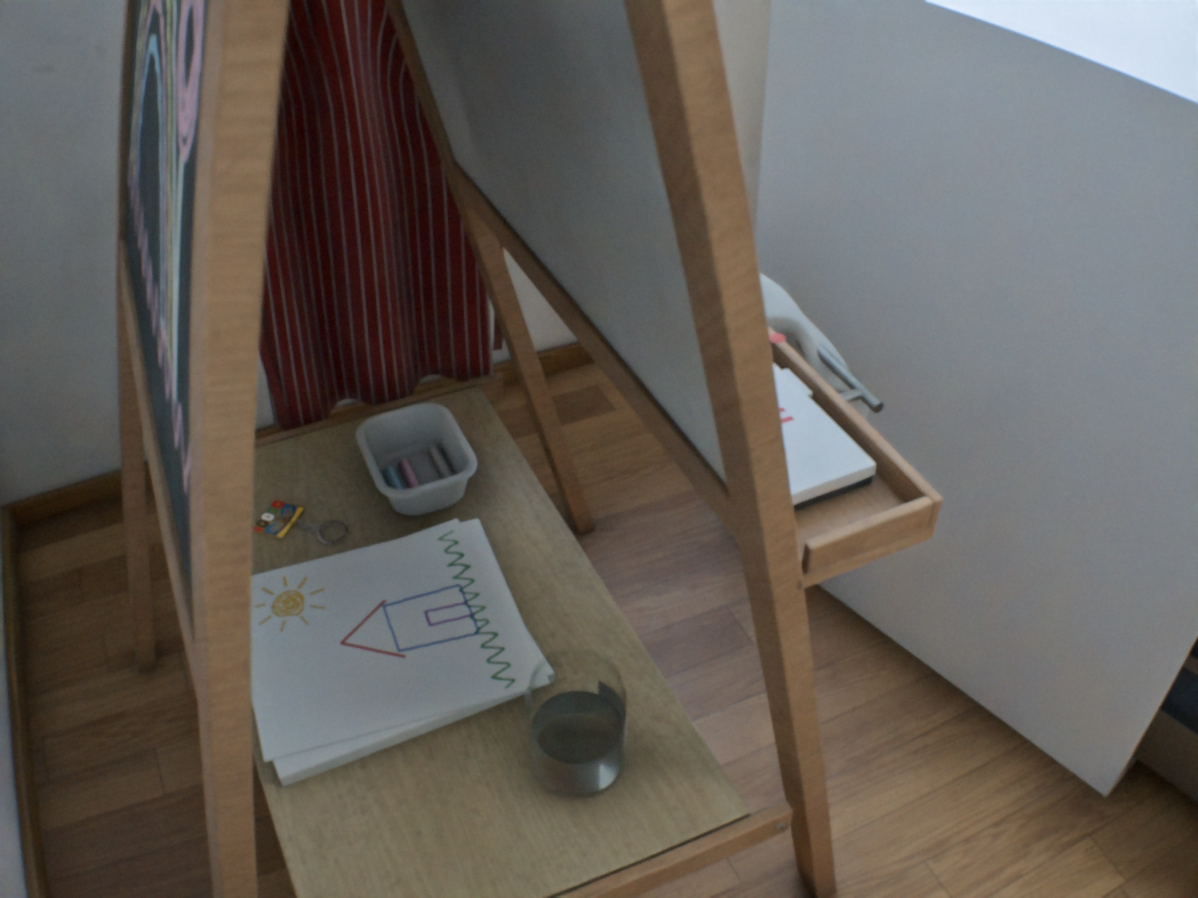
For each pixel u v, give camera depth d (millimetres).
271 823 1055
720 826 801
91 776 1087
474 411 1184
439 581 975
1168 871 988
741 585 1312
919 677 1199
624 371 744
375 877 763
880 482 709
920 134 914
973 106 857
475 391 1212
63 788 1073
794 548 624
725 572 1329
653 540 1371
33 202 1152
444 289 1187
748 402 536
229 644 484
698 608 1284
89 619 1261
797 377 777
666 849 786
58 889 979
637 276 623
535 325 1586
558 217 732
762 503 587
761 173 1089
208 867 1012
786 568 632
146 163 671
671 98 427
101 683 1186
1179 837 1018
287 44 958
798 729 758
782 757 835
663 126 450
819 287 1098
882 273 1023
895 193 966
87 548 1356
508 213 886
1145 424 856
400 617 942
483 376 1233
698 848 784
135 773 1094
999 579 1069
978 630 1123
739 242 473
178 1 493
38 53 1054
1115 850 1013
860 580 1245
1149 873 989
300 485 1094
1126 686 985
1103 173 789
